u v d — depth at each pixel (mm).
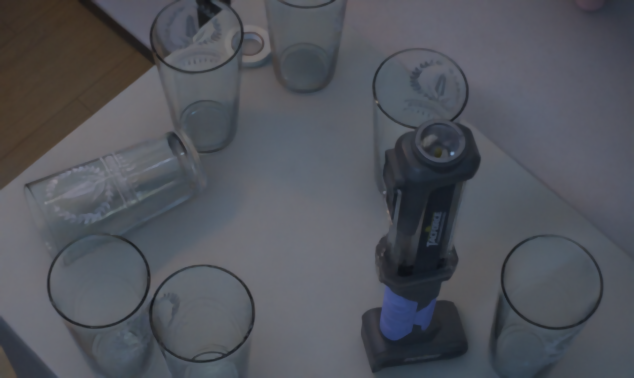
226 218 1231
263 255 1214
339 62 1307
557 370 1160
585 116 1336
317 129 1273
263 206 1236
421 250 966
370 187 1244
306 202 1237
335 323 1183
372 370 1155
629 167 1309
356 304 1191
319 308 1190
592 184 1300
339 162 1256
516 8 1397
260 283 1201
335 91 1292
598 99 1345
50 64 2340
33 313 1191
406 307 1057
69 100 2305
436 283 1028
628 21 1389
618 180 1302
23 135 2275
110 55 2346
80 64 2339
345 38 1320
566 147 1319
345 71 1302
